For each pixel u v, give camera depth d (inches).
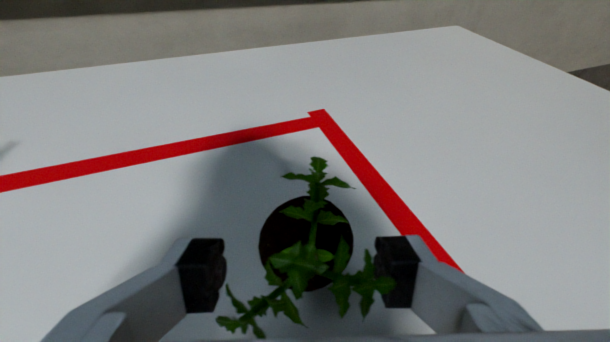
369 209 13.44
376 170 15.41
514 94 22.81
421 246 3.53
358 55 26.90
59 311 9.54
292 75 23.13
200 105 19.17
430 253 3.40
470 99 21.81
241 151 15.97
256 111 19.00
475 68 26.16
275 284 3.67
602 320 10.29
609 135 19.20
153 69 22.59
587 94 23.52
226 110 18.90
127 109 18.36
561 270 11.66
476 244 12.35
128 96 19.50
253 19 29.37
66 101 18.65
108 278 10.43
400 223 12.93
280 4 29.42
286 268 2.96
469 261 11.73
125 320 2.39
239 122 17.98
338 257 3.32
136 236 11.74
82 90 19.74
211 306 3.34
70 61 25.69
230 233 12.09
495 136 18.39
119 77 21.35
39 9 22.62
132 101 19.07
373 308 10.16
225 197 13.50
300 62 25.05
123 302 2.60
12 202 12.63
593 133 19.27
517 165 16.38
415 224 12.93
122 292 2.69
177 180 14.12
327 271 3.45
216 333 9.32
